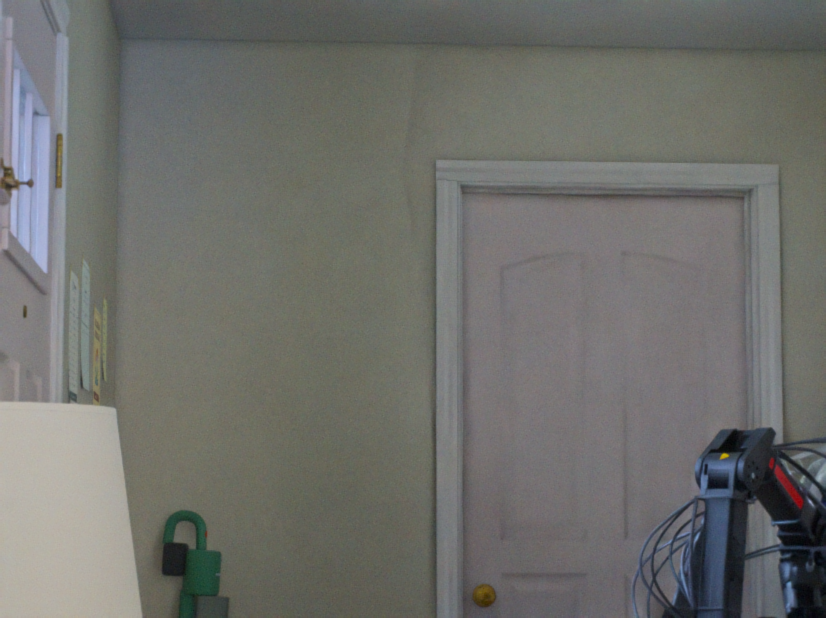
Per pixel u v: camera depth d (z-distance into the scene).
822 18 5.497
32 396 3.634
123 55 5.731
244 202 5.714
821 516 3.302
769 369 5.766
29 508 1.692
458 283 5.735
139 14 5.461
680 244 5.879
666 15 5.467
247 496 5.634
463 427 5.781
